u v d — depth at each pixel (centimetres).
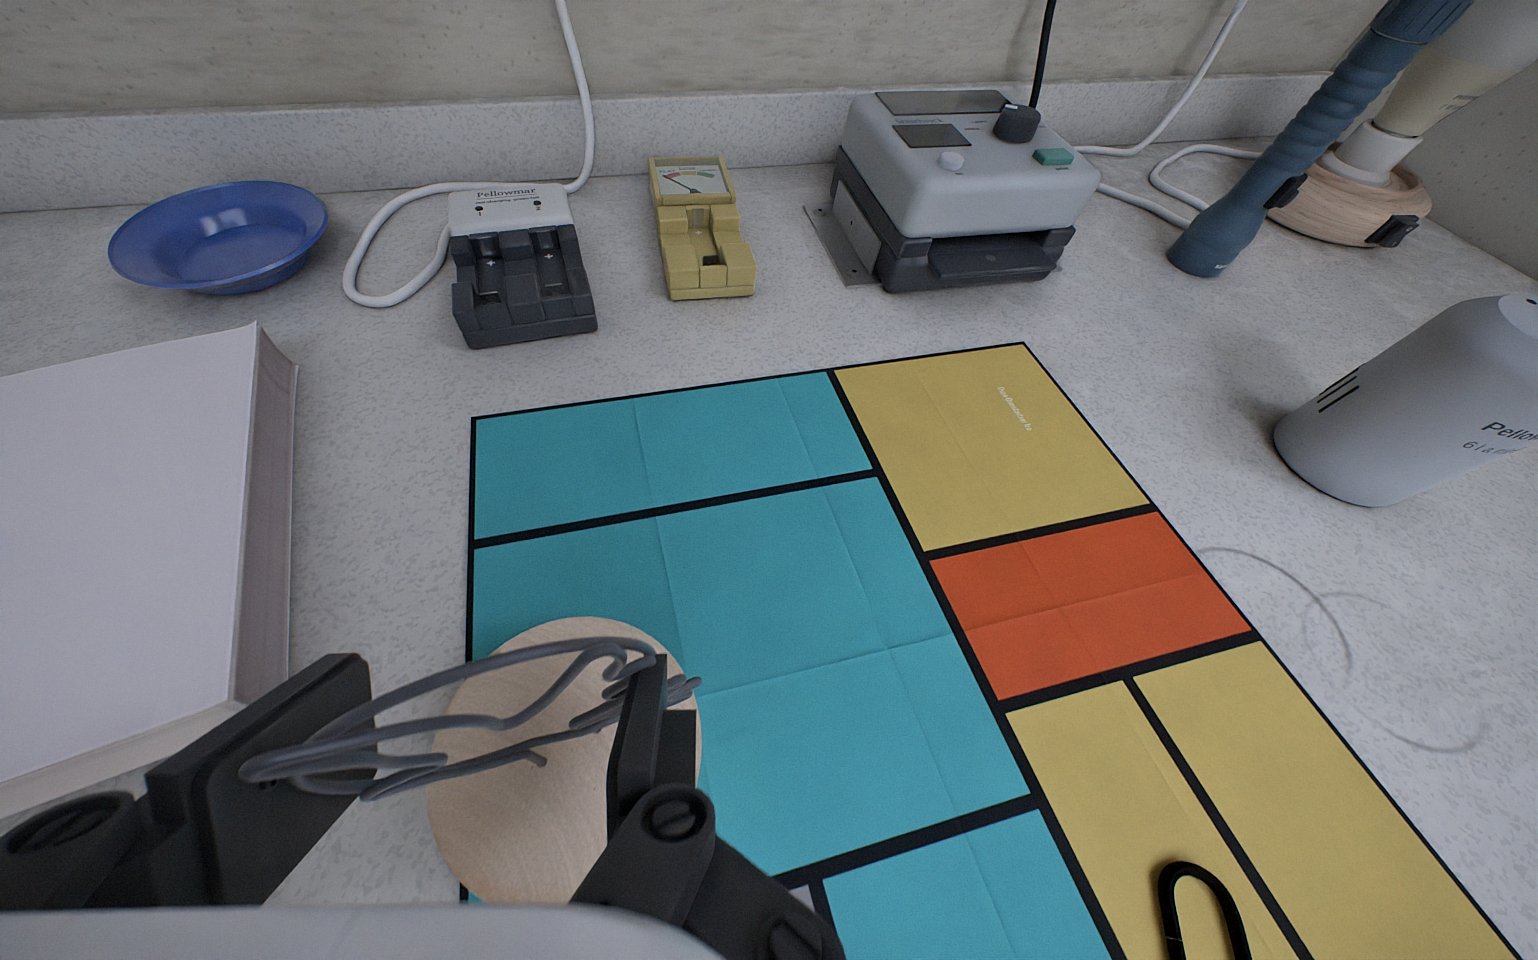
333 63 31.1
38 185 31.6
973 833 17.1
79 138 30.3
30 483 19.3
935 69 39.4
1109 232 39.0
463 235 29.4
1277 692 20.3
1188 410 28.9
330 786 9.8
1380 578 23.6
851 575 22.0
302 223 31.6
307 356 27.2
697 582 21.4
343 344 27.9
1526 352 19.6
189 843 7.5
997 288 34.2
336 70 31.4
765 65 36.5
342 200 35.3
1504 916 16.8
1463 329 20.9
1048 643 20.9
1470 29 32.3
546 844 13.8
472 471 23.8
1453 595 23.3
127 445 20.4
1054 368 30.2
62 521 18.5
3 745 14.7
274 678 17.8
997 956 15.4
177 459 20.1
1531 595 23.6
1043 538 23.6
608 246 34.2
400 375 26.9
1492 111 39.5
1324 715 19.9
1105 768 18.4
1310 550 24.2
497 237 29.6
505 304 26.4
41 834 6.6
